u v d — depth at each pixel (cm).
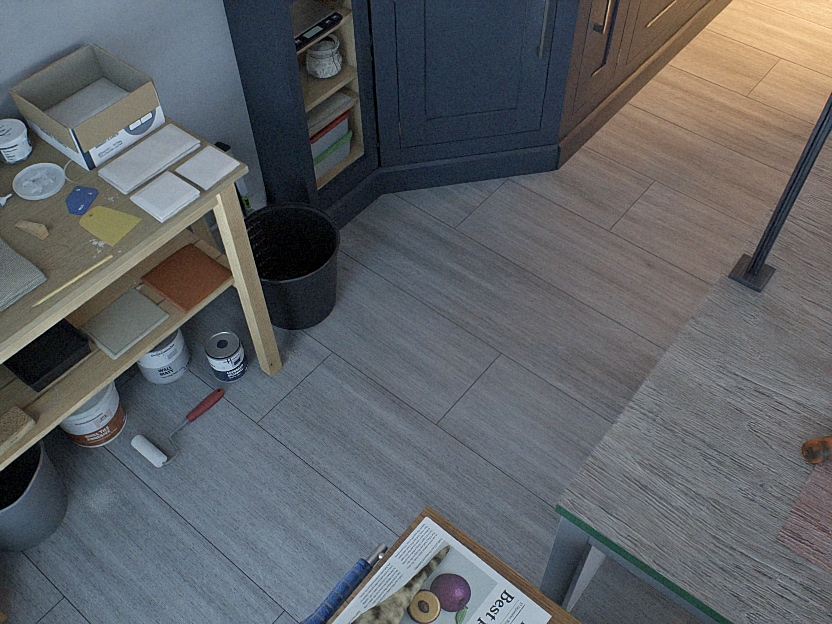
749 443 121.9
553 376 228.5
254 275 197.6
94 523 203.4
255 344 220.2
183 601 191.2
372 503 205.7
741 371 129.8
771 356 131.5
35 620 189.1
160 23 196.9
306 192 243.9
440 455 213.7
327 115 238.0
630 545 112.5
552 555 132.1
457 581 100.8
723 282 141.2
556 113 262.2
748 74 312.0
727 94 304.7
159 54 201.3
